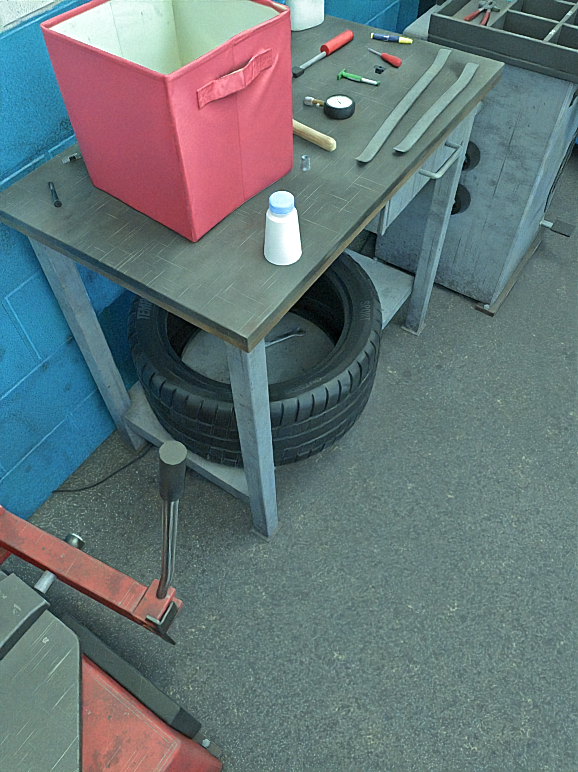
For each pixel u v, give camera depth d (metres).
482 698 1.378
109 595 1.154
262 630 1.481
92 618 1.505
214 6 0.967
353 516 1.655
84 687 0.867
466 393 1.892
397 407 1.867
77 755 0.720
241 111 0.912
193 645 1.463
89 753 0.817
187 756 0.892
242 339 0.876
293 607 1.513
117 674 1.005
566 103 1.476
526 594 1.518
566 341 2.010
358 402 1.477
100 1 0.916
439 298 2.140
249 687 1.404
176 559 1.593
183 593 1.539
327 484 1.715
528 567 1.559
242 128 0.935
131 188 1.000
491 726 1.343
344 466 1.748
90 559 1.198
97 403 1.695
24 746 0.727
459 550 1.591
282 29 0.881
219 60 0.818
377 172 1.098
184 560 1.591
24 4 0.992
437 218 1.655
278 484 1.718
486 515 1.648
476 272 2.011
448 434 1.805
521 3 1.553
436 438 1.797
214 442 1.416
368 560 1.581
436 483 1.709
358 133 1.176
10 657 0.789
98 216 1.039
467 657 1.432
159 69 1.072
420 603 1.511
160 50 1.052
